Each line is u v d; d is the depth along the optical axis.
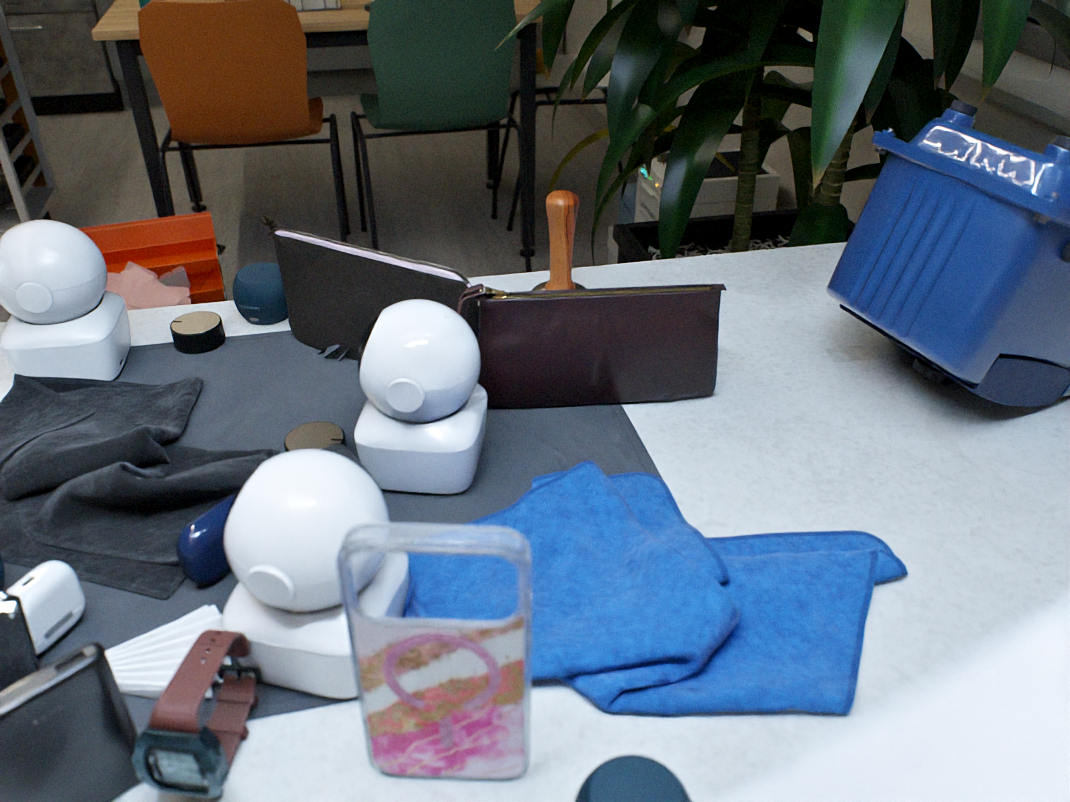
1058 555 0.601
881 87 1.026
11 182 2.619
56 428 0.690
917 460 0.685
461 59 2.337
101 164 3.533
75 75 3.916
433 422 0.617
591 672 0.500
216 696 0.501
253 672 0.486
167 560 0.580
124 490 0.590
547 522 0.606
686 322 0.709
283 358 0.797
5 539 0.601
